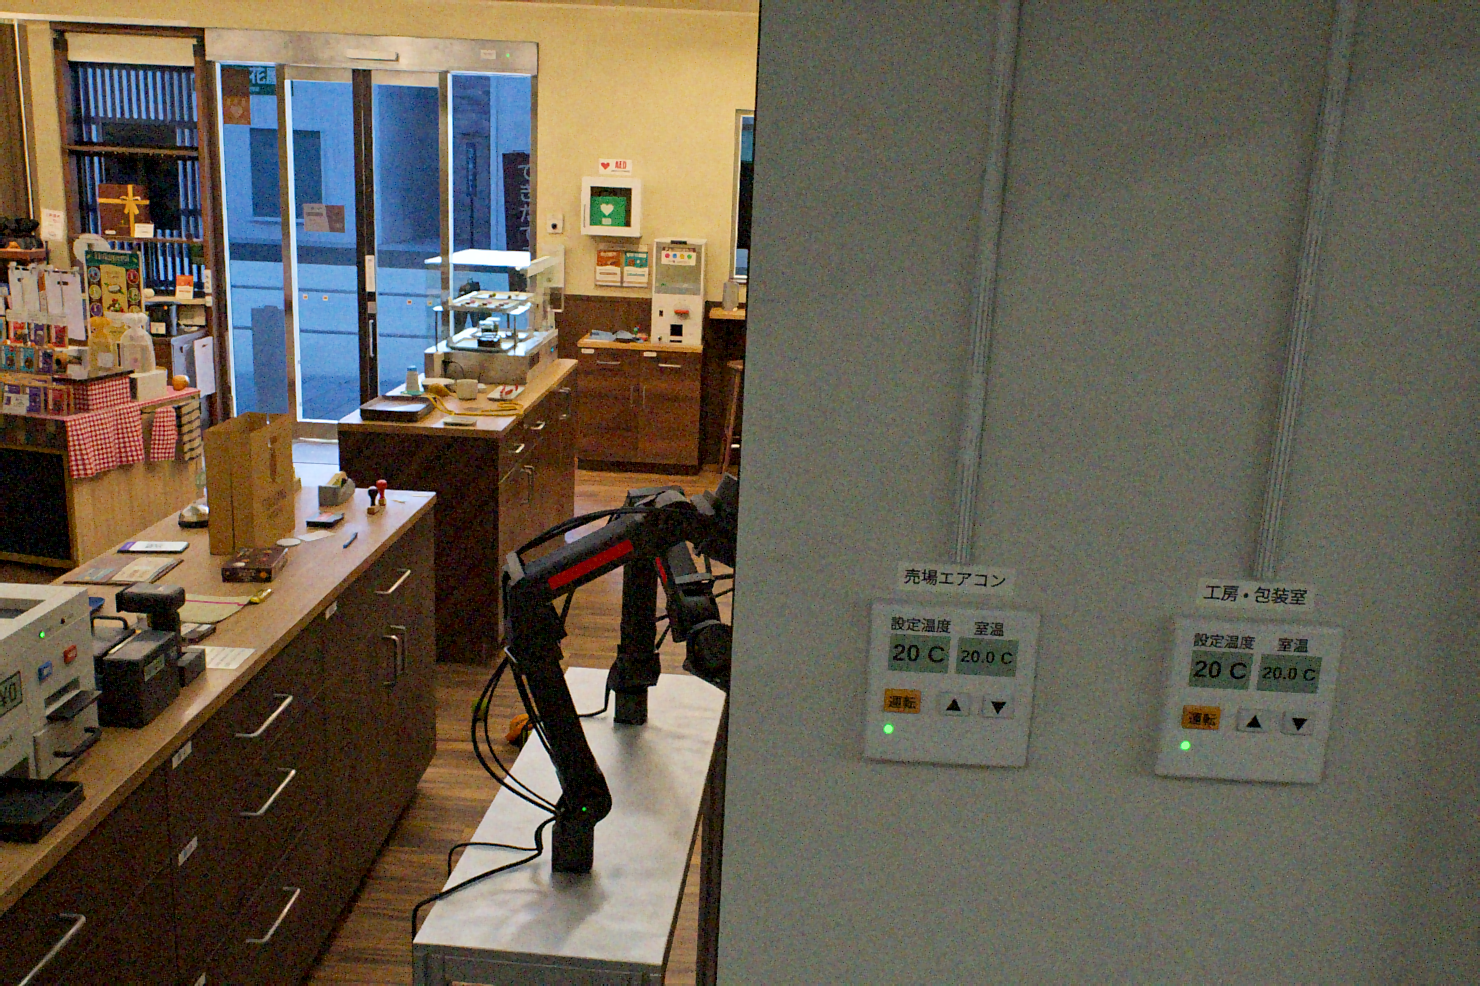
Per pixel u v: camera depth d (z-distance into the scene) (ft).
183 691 7.667
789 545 3.297
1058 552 3.278
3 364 19.678
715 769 8.531
